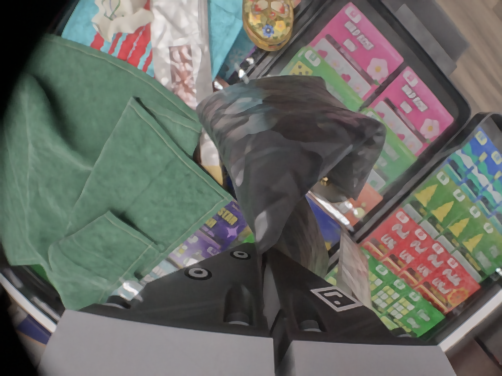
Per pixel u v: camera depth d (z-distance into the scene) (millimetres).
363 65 342
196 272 79
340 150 147
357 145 161
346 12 319
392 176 389
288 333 62
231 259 96
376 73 346
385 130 185
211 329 56
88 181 299
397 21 319
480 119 363
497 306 454
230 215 386
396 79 348
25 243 340
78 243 301
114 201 319
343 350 59
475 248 429
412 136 375
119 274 332
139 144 297
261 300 74
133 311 54
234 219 388
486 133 391
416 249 421
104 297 355
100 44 275
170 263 407
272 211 111
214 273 82
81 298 337
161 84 286
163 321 54
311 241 211
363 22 323
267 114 162
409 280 442
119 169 303
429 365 62
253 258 102
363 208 396
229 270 87
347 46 334
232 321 62
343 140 150
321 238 256
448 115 364
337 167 237
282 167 125
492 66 1238
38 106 255
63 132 281
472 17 1163
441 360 64
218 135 167
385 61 340
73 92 284
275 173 123
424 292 451
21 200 321
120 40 276
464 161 386
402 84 350
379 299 447
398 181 403
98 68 279
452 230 417
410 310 456
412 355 63
